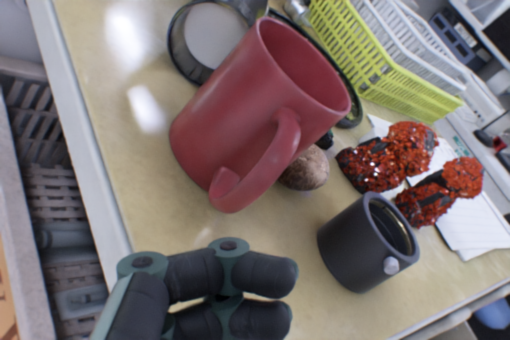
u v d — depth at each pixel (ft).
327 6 2.303
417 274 1.429
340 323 1.021
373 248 1.044
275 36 1.009
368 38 2.118
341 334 1.000
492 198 5.271
